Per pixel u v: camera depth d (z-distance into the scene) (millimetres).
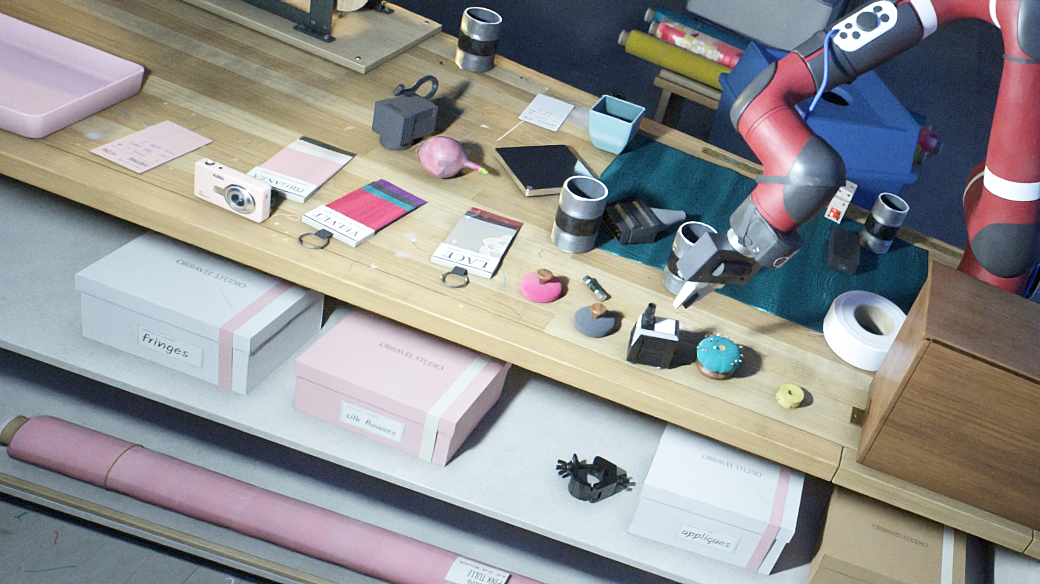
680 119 3953
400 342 1601
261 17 1672
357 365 1526
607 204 1617
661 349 1368
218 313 1474
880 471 1405
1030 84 1289
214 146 1382
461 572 1737
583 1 4519
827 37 1272
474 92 1794
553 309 1398
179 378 1505
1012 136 1333
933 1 1328
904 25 1312
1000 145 1353
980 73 6203
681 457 1626
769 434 1373
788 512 1625
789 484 1679
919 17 1323
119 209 1244
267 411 1522
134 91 1390
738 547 1630
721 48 3364
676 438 1657
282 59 1626
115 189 1240
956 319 1329
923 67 5819
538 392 1790
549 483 1634
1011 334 1358
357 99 1621
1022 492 1404
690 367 1419
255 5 1690
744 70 2748
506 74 1898
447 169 1511
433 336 1642
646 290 1524
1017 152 1343
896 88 5322
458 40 1834
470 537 1892
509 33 3946
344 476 1886
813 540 1774
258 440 1873
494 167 1625
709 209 1800
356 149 1511
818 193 1222
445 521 1898
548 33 4094
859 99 2827
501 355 1321
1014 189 1374
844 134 2609
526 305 1382
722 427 1358
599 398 1841
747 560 1647
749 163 2016
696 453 1648
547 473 1649
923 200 4287
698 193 1830
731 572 1640
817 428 1426
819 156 1214
